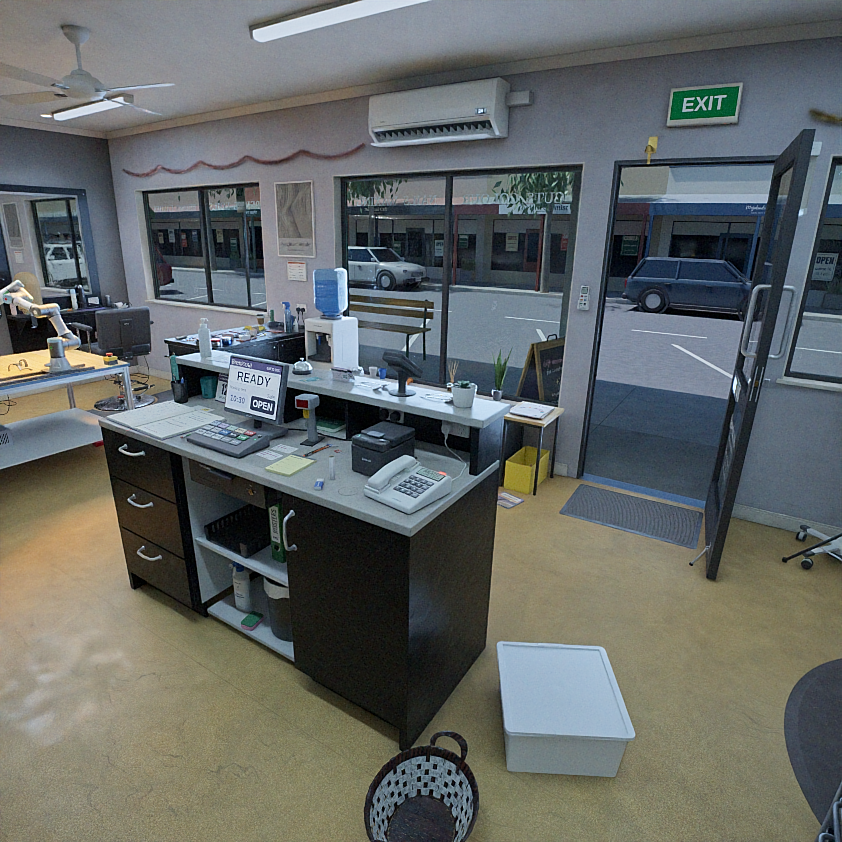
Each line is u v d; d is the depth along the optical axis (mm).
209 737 1791
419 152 3854
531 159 3451
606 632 2333
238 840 1474
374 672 1725
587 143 3247
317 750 1758
